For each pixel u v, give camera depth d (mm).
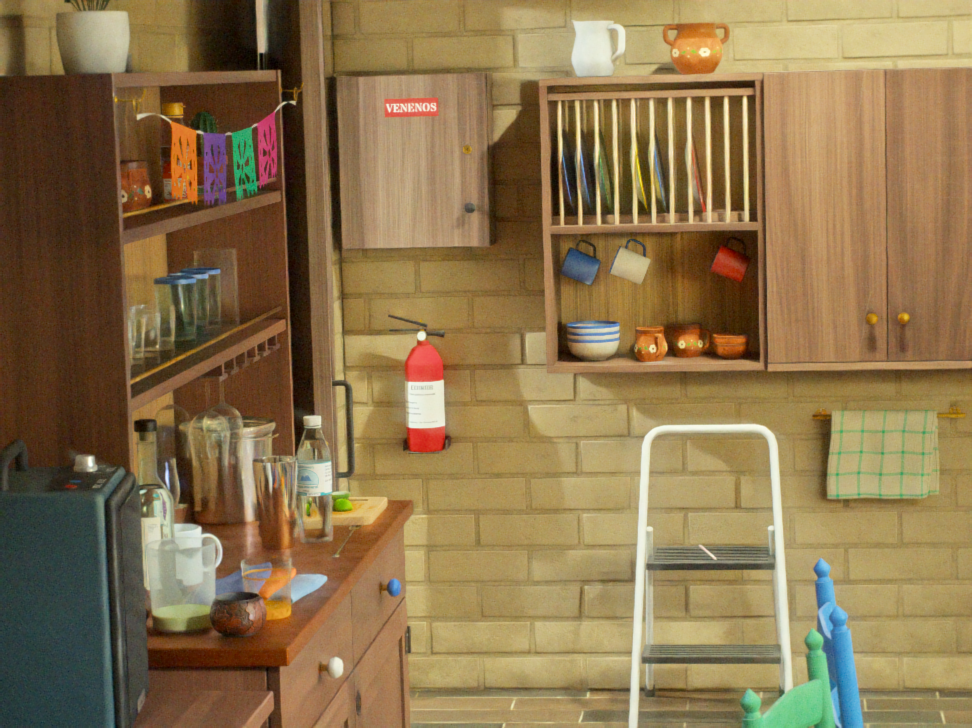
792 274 6589
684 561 6628
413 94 6811
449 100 6801
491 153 6886
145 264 4825
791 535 6980
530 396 7017
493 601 7100
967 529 6917
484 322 7006
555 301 6791
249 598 3896
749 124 6838
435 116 6811
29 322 3766
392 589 4705
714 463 6979
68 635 3399
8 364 3777
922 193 6524
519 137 6935
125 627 3434
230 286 4989
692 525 7006
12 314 3767
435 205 6841
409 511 4986
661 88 6839
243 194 4817
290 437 5012
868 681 7002
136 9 4857
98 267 3743
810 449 6942
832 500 6952
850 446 6844
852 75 6508
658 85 6839
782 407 6936
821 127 6534
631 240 6753
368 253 7021
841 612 3724
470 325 7016
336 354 6952
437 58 6931
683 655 6540
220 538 4672
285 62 5444
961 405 6878
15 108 3728
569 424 7013
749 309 6900
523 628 7100
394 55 6946
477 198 6825
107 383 3763
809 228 6569
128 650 3434
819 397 6925
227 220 4974
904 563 6950
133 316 4731
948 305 6551
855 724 3736
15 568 3387
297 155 5286
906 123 6507
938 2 6755
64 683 3407
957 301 6547
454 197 6832
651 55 6862
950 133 6497
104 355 3758
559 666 7102
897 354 6582
